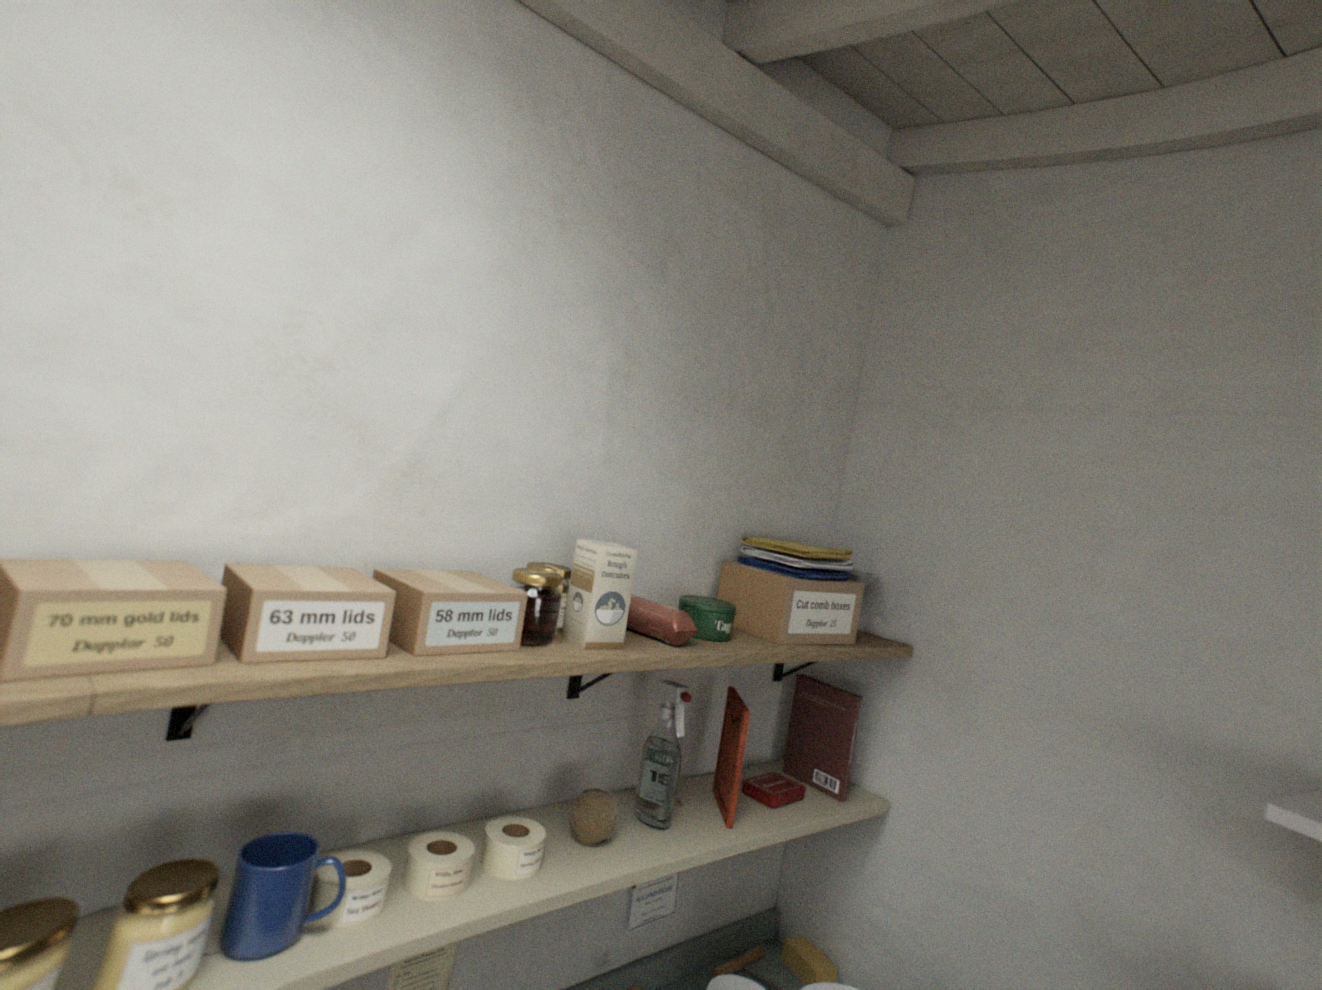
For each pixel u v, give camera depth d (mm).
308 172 990
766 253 1533
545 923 1386
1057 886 1398
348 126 1014
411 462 1118
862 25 1181
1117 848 1339
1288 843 1210
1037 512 1469
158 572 847
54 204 854
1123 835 1334
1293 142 1292
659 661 1154
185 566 897
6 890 913
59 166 854
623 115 1280
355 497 1074
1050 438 1466
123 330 894
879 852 1641
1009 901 1451
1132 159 1429
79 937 920
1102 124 1417
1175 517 1316
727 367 1505
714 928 1687
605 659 1086
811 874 1757
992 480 1536
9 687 712
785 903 1802
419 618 953
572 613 1158
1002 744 1477
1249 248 1298
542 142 1191
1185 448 1317
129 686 735
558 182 1217
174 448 935
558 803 1358
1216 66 1299
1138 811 1321
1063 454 1447
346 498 1066
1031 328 1514
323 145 998
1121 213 1428
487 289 1160
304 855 956
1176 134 1339
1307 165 1276
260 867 882
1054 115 1478
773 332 1576
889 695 1652
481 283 1153
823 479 1743
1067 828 1391
